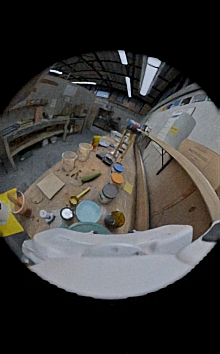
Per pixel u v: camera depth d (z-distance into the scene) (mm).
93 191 423
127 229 336
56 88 749
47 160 1367
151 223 315
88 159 600
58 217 244
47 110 1154
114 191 373
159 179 448
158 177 468
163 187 379
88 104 2657
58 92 937
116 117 4634
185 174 254
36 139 1078
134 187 605
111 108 4209
